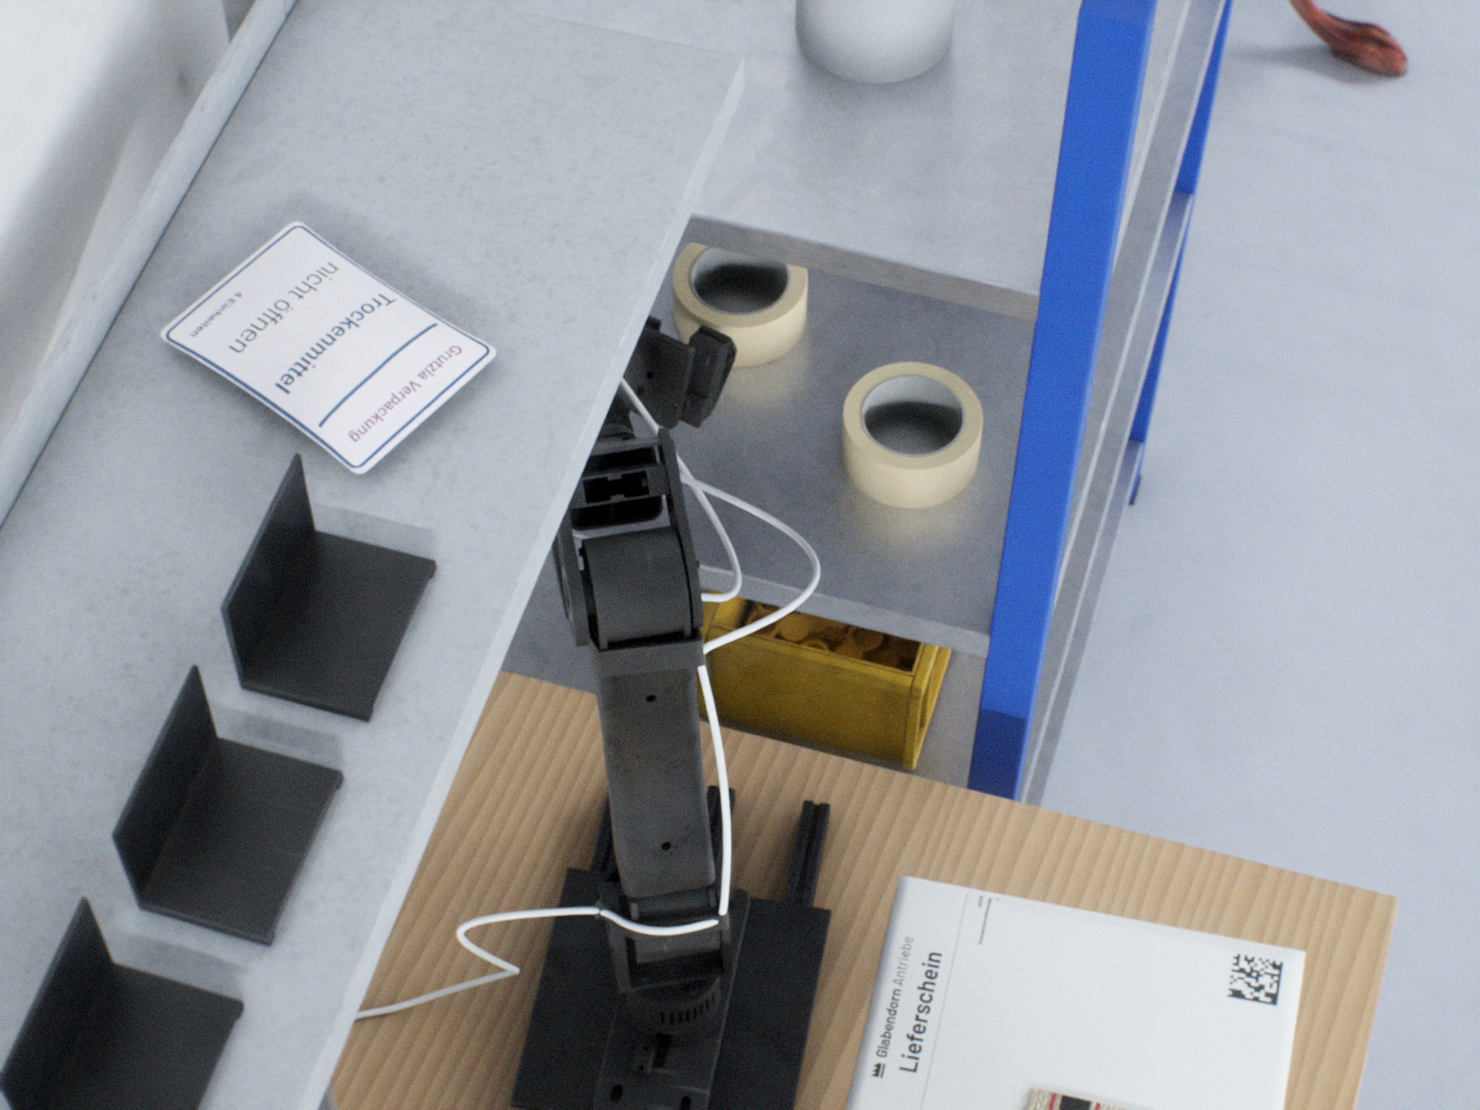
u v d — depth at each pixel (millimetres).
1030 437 1889
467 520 1336
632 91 1497
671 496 1716
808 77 1877
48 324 1518
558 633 2576
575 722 2113
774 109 1860
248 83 1503
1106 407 2224
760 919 1990
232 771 1248
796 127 1850
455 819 2065
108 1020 1177
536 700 2124
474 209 1448
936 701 2537
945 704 2535
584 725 2112
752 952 1975
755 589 2138
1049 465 1907
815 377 2239
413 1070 1949
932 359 2250
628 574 1685
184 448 1359
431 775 1256
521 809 2070
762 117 1855
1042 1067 1953
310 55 1513
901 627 2122
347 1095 1937
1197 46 2457
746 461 2191
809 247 1799
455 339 1382
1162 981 1991
